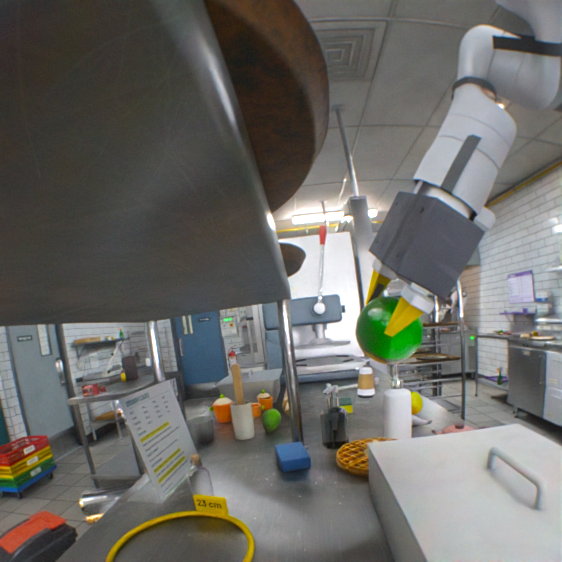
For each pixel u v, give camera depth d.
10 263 0.149
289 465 0.661
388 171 2.928
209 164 0.102
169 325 6.298
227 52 0.071
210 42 0.051
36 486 2.849
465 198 0.222
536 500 0.250
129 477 2.445
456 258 0.248
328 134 2.213
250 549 0.410
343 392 1.340
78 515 2.246
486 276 4.171
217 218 0.162
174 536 0.473
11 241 0.122
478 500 0.297
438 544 0.249
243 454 0.796
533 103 0.158
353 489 0.550
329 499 0.530
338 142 2.348
